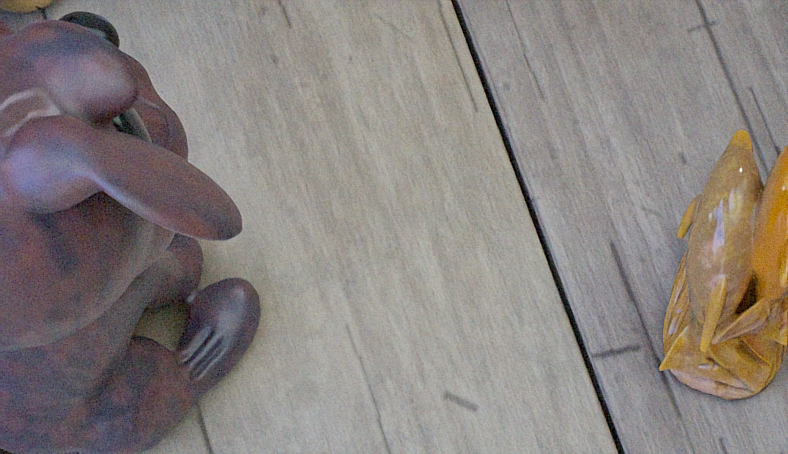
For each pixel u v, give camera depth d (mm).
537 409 728
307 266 744
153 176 533
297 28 772
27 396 660
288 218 749
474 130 760
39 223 532
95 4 775
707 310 678
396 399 729
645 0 776
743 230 666
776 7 775
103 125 547
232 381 731
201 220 530
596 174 755
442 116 761
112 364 668
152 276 653
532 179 755
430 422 727
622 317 739
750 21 773
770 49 770
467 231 748
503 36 772
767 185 661
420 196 752
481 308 739
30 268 536
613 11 775
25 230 531
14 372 648
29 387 655
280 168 755
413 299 740
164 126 597
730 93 765
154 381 695
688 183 754
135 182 524
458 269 744
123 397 688
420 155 757
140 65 613
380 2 775
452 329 737
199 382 715
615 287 742
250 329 725
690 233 680
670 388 731
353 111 762
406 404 729
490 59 769
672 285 742
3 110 532
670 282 743
